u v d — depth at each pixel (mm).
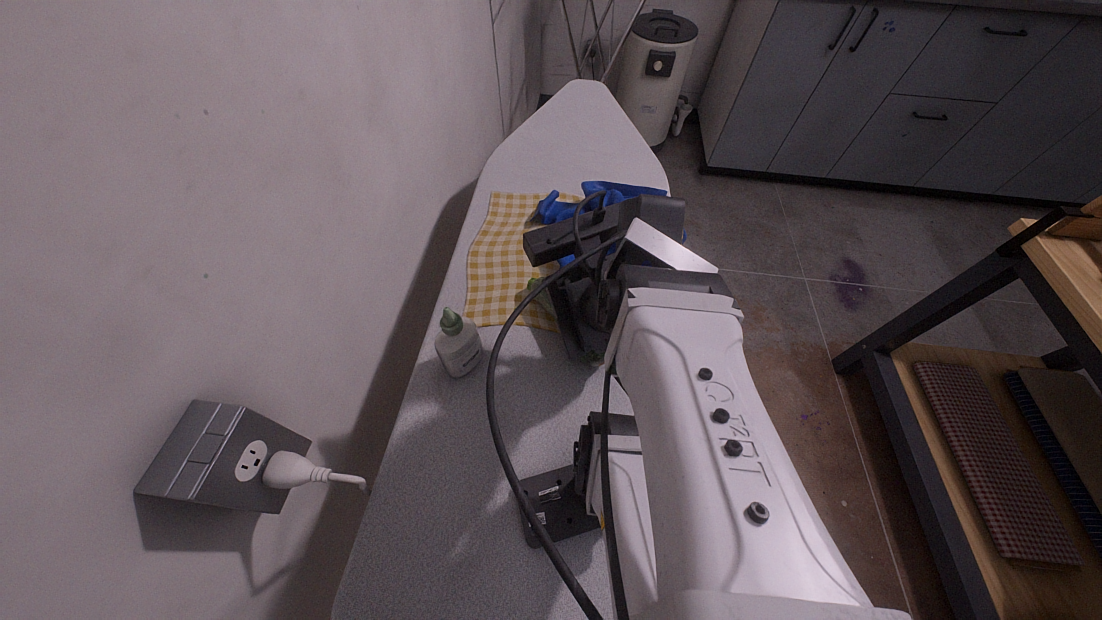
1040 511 1028
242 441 326
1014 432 1191
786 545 115
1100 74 1505
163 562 319
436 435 472
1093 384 1511
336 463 564
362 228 560
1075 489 1067
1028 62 1500
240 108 341
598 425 335
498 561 403
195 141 305
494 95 1246
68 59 225
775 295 1706
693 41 1756
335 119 471
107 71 244
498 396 502
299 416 469
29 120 213
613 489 266
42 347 229
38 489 235
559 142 813
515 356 534
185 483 292
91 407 257
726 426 151
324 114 451
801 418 1400
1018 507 1032
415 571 396
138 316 279
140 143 267
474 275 610
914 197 2106
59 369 238
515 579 395
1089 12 1336
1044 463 1141
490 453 462
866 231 1948
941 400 1199
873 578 1138
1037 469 1131
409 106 662
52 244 228
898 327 1242
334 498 569
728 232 1914
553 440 473
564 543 414
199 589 356
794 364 1520
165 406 305
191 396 326
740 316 219
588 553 409
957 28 1439
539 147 802
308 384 479
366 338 608
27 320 221
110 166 252
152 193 278
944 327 1639
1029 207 2089
